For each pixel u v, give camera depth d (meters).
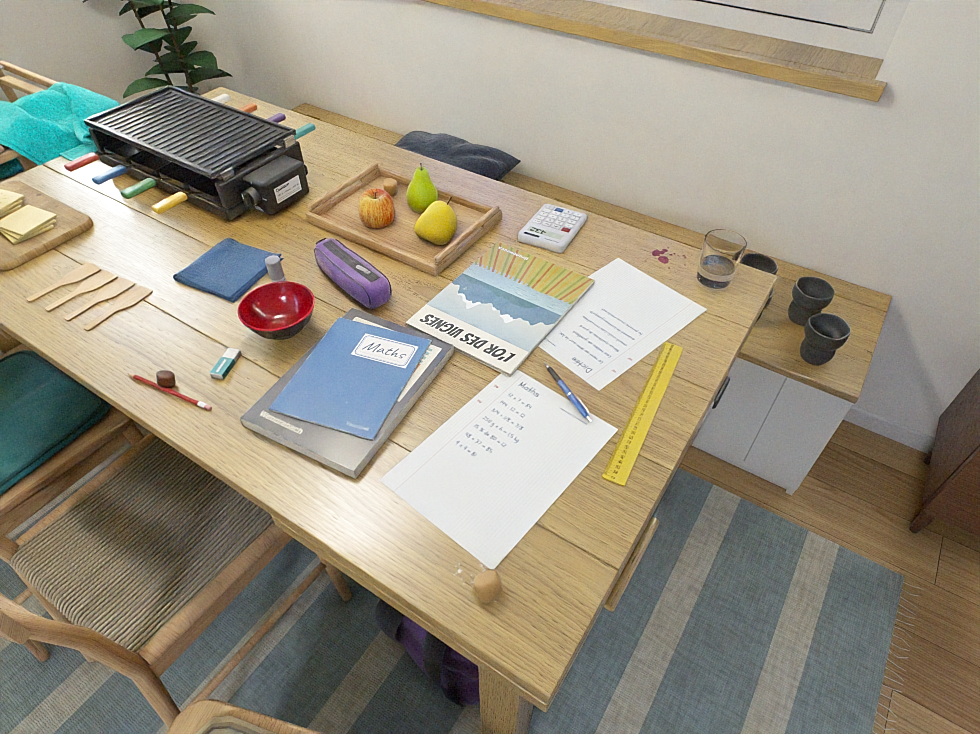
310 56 2.249
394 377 0.993
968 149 1.345
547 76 1.785
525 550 0.815
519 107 1.899
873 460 1.824
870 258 1.598
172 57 2.323
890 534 1.660
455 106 2.029
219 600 1.108
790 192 1.608
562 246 1.247
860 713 1.359
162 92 1.524
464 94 1.981
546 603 0.767
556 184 1.997
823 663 1.430
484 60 1.866
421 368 1.012
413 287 1.185
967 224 1.433
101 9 2.235
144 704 1.367
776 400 1.547
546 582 0.785
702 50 1.485
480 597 0.755
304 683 1.398
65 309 1.139
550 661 0.720
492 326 1.097
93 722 1.343
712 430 1.731
